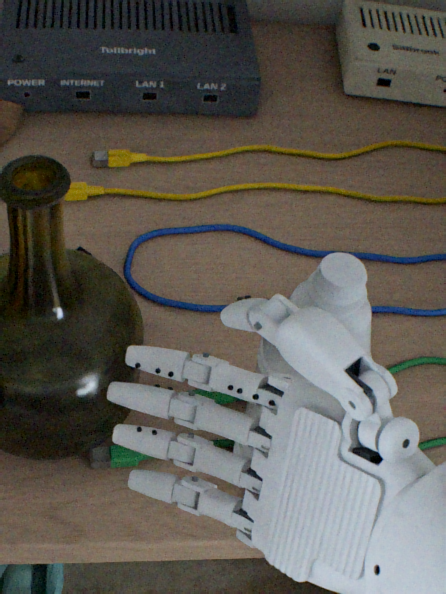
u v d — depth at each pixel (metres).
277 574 1.424
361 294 0.494
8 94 0.817
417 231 0.788
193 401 0.448
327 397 0.392
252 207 0.790
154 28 0.847
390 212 0.798
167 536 0.626
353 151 0.829
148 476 0.462
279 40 0.923
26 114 0.839
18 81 0.805
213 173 0.809
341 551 0.370
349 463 0.368
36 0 0.863
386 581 0.316
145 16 0.857
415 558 0.305
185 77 0.810
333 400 0.389
